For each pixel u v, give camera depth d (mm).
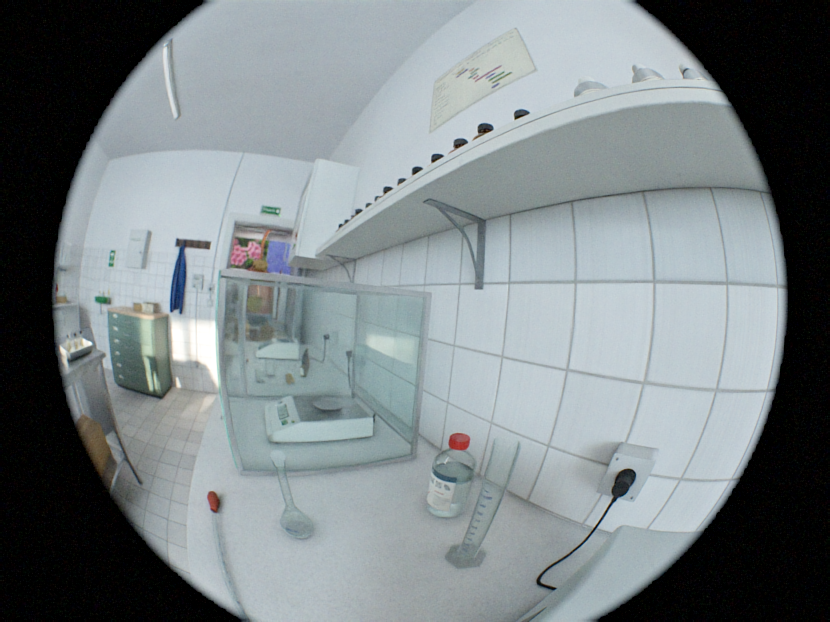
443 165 374
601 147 204
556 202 396
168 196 1662
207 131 1524
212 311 2187
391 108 1194
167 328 1780
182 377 1886
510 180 356
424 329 571
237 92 1149
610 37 159
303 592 99
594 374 325
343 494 375
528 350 444
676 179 174
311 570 153
